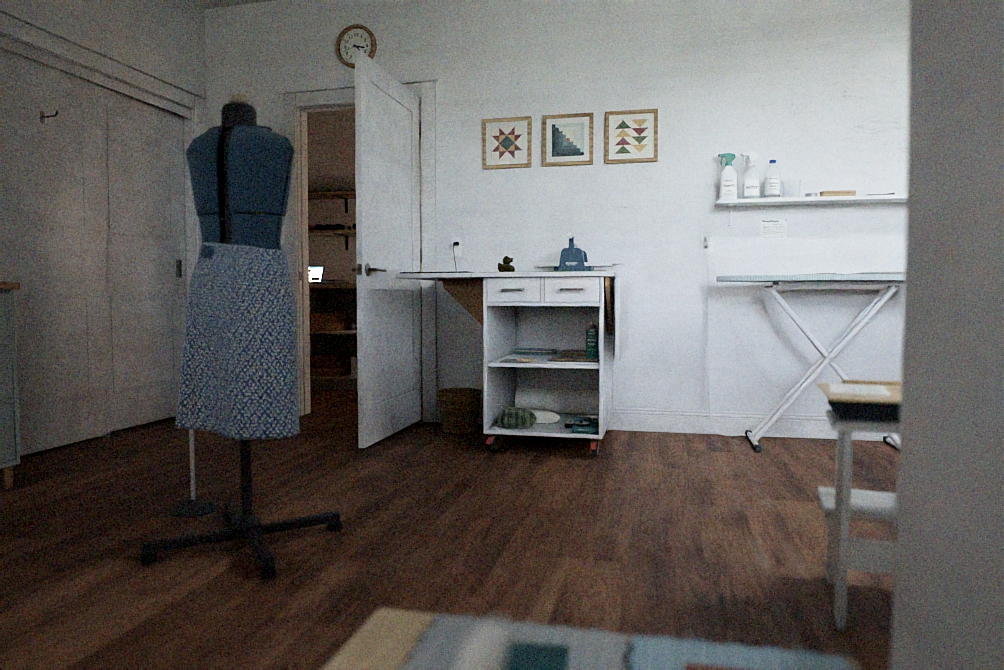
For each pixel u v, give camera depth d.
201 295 2.017
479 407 4.021
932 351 0.895
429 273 3.422
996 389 0.720
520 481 2.907
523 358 3.521
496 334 3.600
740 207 3.826
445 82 4.188
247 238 2.015
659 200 3.927
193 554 2.066
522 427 3.451
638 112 3.908
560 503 2.594
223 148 2.152
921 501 0.924
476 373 4.233
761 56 3.760
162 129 4.273
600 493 2.726
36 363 3.372
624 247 3.986
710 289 3.886
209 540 2.071
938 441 0.871
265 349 1.999
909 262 0.982
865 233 3.682
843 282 3.400
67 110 3.528
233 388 1.976
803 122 3.727
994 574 0.716
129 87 3.924
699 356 3.918
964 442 0.795
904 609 0.979
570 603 1.740
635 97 3.930
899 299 3.659
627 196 3.968
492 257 4.173
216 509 2.511
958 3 0.817
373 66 3.543
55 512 2.460
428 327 4.271
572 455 3.388
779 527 2.311
